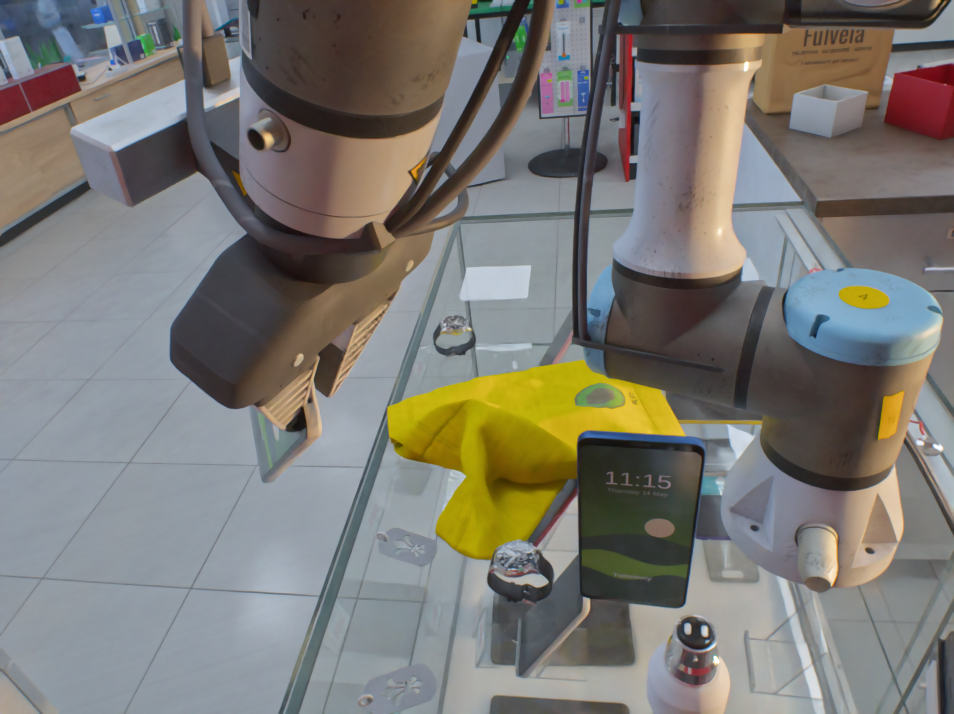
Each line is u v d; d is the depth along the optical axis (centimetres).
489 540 52.2
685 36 37.2
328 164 19.4
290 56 17.0
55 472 215.3
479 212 354.1
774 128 130.6
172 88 25.6
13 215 399.4
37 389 258.2
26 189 409.2
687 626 33.4
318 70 17.1
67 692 149.9
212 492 199.7
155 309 303.3
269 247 23.9
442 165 21.6
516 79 20.8
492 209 355.5
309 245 22.4
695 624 33.6
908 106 121.0
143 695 147.5
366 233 22.0
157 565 178.5
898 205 100.0
